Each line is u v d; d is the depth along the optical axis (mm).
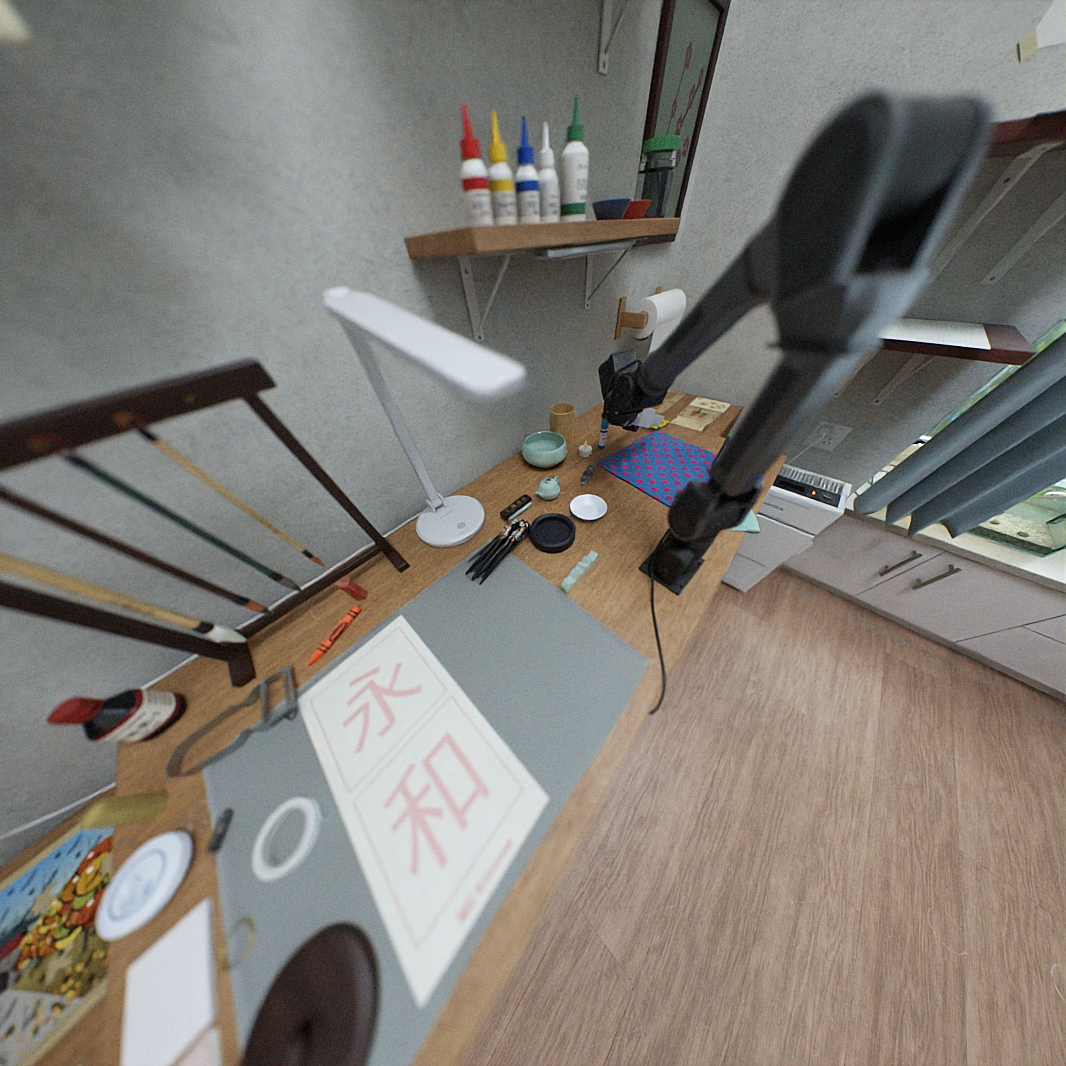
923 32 447
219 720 336
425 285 400
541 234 338
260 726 333
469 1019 199
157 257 237
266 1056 185
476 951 219
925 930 617
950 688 927
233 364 247
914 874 672
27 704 311
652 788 807
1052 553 736
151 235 230
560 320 628
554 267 545
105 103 191
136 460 286
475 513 548
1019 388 526
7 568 200
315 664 382
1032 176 460
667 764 841
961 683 935
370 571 489
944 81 460
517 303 526
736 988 585
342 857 256
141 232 226
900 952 601
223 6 203
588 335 727
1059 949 588
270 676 359
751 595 1201
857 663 996
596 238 403
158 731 329
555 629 394
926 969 585
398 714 333
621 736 308
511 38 330
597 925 651
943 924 621
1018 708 878
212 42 207
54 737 343
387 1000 205
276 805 283
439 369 188
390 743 314
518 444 743
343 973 206
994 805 740
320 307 331
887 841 710
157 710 323
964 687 926
